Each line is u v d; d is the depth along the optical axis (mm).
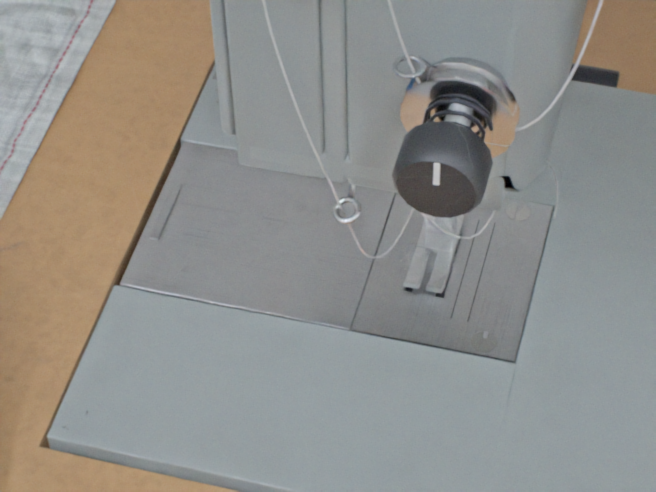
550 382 493
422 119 398
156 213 539
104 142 564
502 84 390
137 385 495
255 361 500
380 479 473
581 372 495
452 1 383
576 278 518
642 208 536
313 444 481
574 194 540
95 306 519
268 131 431
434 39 393
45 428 489
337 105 417
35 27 600
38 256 532
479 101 389
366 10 392
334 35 400
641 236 528
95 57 591
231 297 516
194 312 512
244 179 547
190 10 606
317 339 505
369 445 480
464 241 528
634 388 490
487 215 535
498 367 497
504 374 495
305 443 481
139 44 595
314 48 405
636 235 528
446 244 523
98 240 536
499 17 383
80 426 486
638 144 554
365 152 427
